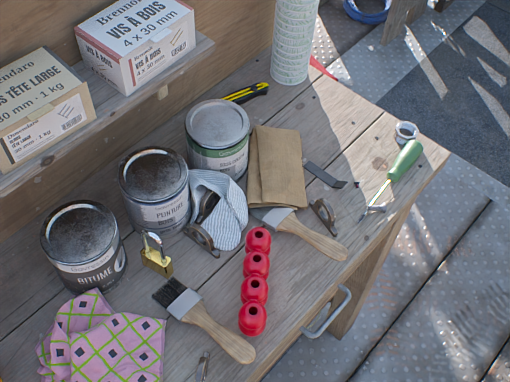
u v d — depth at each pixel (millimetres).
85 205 826
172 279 876
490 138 2216
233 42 1092
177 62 812
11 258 900
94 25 747
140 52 739
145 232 808
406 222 1975
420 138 1076
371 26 2582
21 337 826
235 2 1019
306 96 1130
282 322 854
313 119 1095
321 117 1098
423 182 1016
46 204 943
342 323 1624
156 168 873
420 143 1024
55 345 783
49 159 712
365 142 1066
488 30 2596
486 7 2694
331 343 1714
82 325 831
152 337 823
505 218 2000
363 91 2339
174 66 807
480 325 1765
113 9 767
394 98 2323
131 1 778
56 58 708
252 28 1115
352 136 1073
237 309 864
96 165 986
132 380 778
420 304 1799
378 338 1730
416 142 1023
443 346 1721
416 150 1017
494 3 2710
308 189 998
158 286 881
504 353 1716
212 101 952
